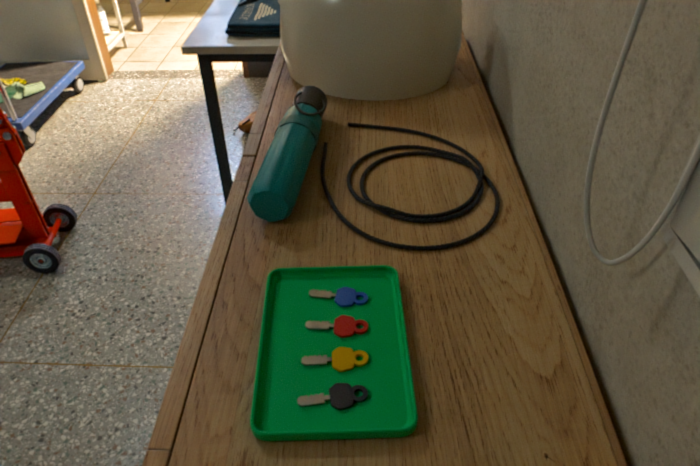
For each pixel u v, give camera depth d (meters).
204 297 0.494
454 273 0.513
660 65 0.350
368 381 0.417
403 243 0.547
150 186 2.375
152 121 2.835
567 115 0.517
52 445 1.437
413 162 0.662
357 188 0.620
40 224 1.951
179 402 0.409
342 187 0.622
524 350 0.443
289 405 0.401
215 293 0.499
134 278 1.933
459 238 0.552
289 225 0.570
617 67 0.296
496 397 0.409
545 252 0.535
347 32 0.726
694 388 0.310
